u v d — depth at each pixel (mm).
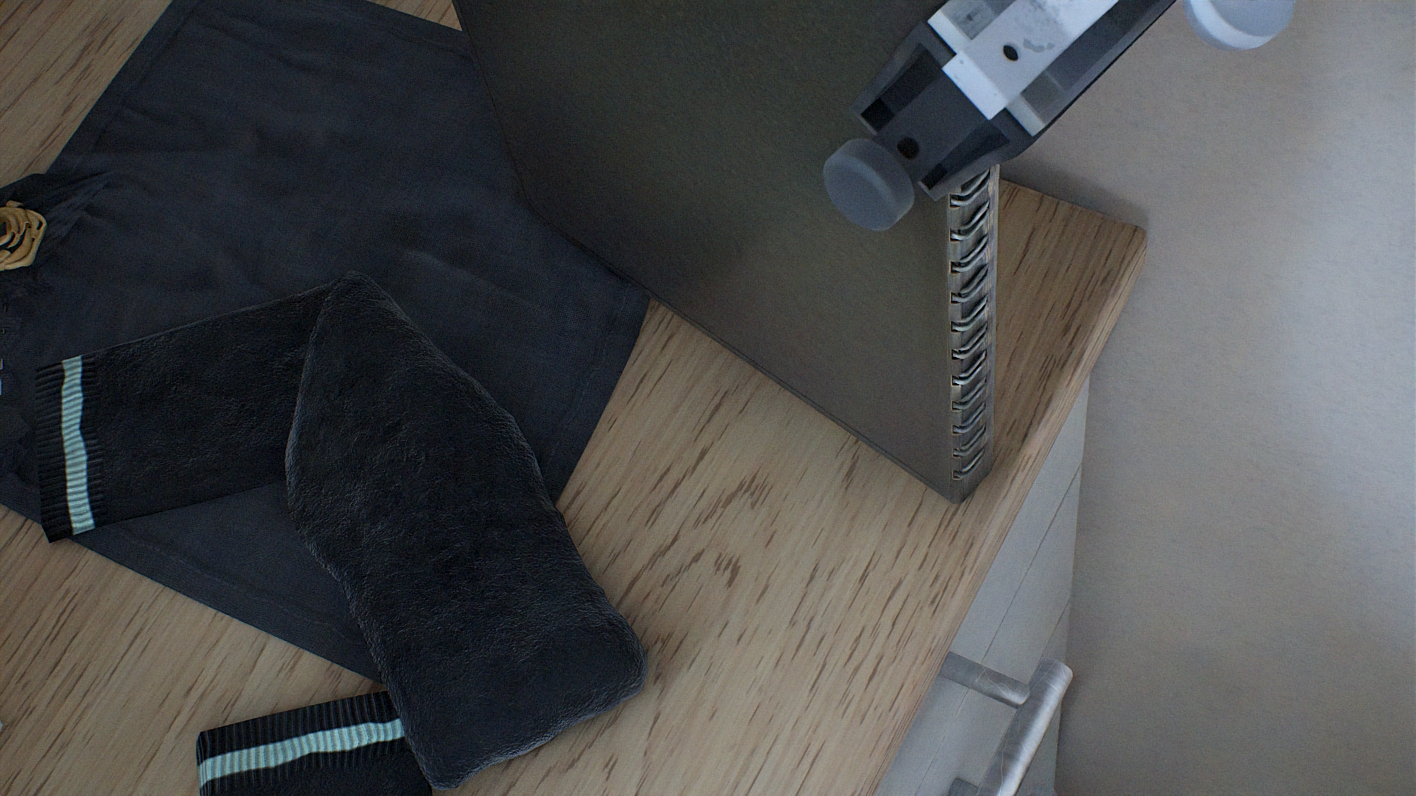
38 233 601
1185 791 964
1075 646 878
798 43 389
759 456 534
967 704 649
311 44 639
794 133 420
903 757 578
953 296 428
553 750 497
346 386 541
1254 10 276
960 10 278
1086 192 577
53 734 519
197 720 516
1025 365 538
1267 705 825
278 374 561
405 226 593
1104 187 570
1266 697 818
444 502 519
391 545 515
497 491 521
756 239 478
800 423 538
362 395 538
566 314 568
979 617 607
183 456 551
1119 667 873
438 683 486
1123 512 741
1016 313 547
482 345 566
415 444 526
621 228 539
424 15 640
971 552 510
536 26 476
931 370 463
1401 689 747
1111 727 941
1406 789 825
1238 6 275
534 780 494
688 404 547
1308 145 508
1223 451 664
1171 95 520
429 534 515
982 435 495
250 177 612
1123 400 670
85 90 643
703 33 415
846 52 378
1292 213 536
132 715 519
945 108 264
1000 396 534
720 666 503
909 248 423
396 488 523
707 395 547
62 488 551
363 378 540
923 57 343
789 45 392
